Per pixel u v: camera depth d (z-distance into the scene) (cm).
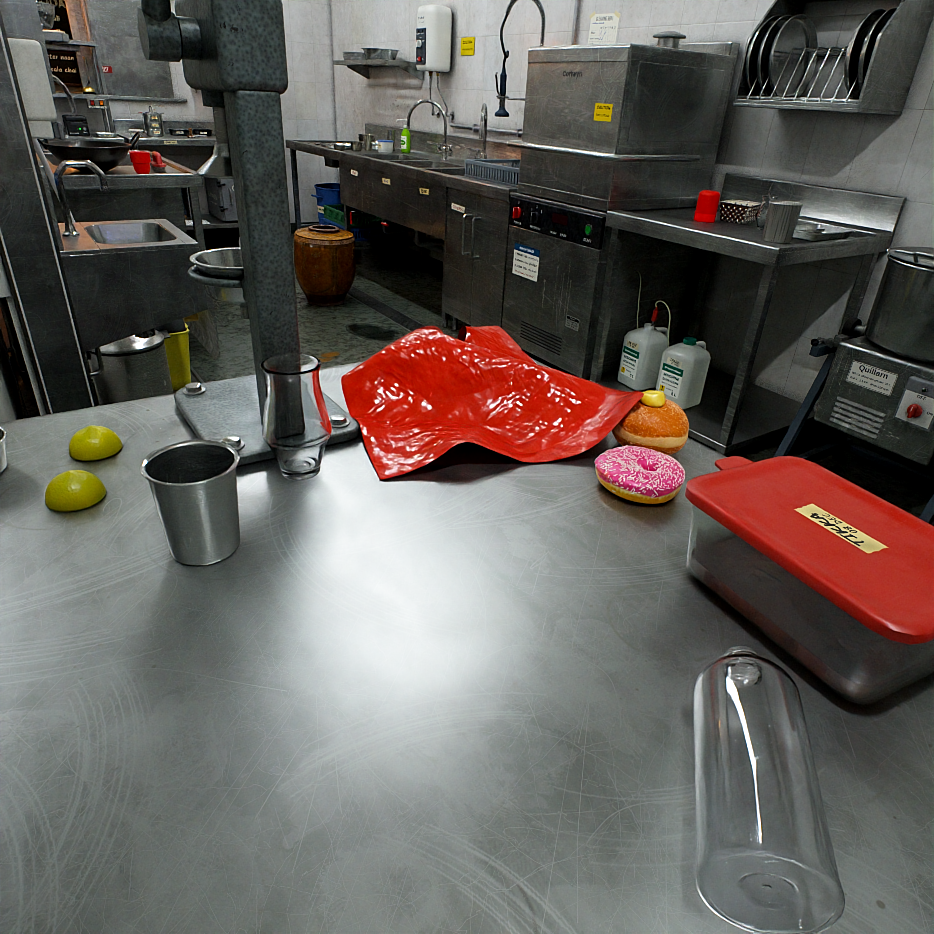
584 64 270.5
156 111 544.5
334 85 610.3
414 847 36.0
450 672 47.0
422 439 76.1
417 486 69.1
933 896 35.1
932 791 40.6
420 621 51.4
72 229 185.1
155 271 183.4
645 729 43.6
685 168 293.5
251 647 48.1
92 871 34.0
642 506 67.9
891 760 42.4
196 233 326.7
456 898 33.8
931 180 240.8
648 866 35.7
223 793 38.1
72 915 32.2
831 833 37.9
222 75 55.9
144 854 34.9
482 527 63.1
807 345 294.0
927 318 200.6
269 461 72.1
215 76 57.1
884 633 41.2
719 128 294.5
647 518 65.9
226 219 558.7
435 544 60.3
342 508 64.7
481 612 52.6
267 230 63.1
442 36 441.8
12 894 32.9
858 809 39.3
